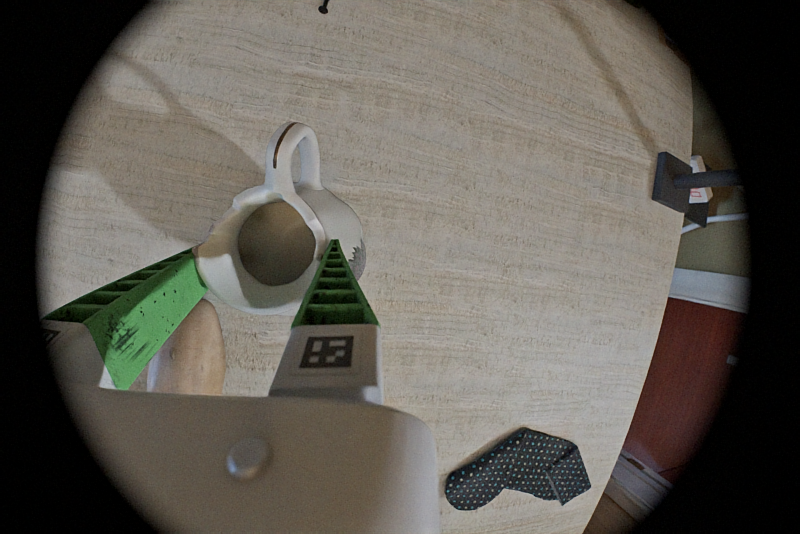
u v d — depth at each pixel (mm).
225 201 250
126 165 231
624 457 1360
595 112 312
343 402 53
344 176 268
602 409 353
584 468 351
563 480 348
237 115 245
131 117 228
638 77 321
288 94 252
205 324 228
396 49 265
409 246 285
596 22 303
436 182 284
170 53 228
